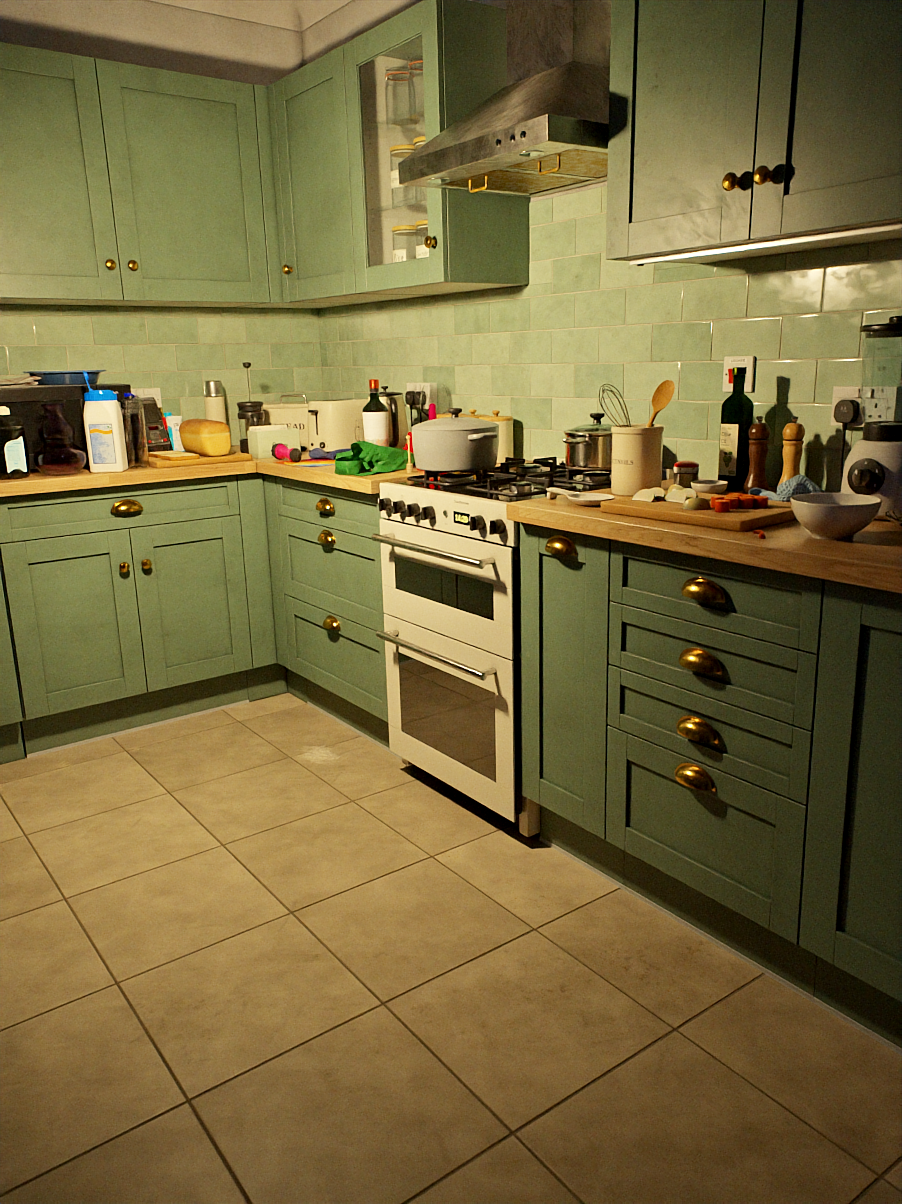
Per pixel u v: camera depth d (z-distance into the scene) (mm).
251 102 3319
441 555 2376
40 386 3031
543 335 2887
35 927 2175
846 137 1714
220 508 3265
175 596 3238
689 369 2465
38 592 2973
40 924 2185
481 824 2579
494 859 2399
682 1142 1542
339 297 3284
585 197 2658
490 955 2020
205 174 3279
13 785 2908
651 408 2590
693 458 2502
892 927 1625
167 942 2101
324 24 3575
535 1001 1876
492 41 2662
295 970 1990
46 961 2051
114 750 3145
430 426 2529
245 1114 1622
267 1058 1746
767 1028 1791
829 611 1607
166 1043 1793
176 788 2851
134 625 3165
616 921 2128
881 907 1635
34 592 2966
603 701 2100
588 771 2182
